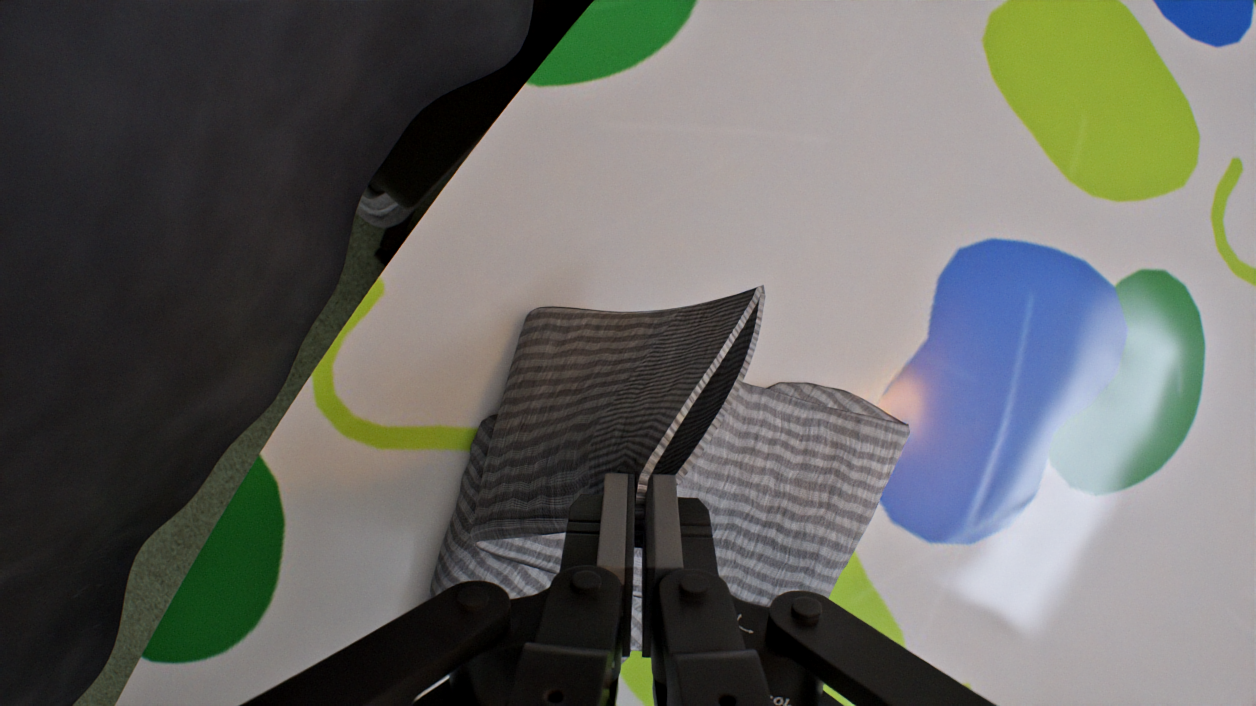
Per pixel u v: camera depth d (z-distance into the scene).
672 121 0.266
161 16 0.121
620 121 0.265
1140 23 0.281
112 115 0.117
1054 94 0.275
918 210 0.268
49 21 0.094
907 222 0.268
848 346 0.263
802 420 0.251
